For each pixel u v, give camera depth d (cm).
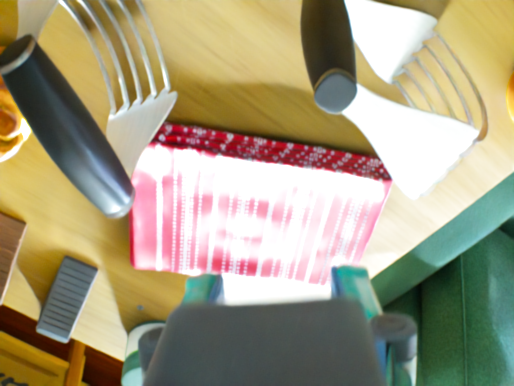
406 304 88.9
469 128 31.7
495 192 71.5
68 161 30.5
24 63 27.3
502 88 43.7
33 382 193.9
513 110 42.5
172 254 54.8
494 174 49.9
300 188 49.6
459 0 38.8
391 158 33.6
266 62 42.7
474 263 86.1
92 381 234.4
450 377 76.7
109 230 55.3
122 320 65.8
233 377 6.8
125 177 33.8
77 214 53.8
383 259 57.8
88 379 233.3
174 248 54.4
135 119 40.1
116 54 42.2
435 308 84.6
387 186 47.8
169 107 39.2
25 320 204.5
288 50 41.9
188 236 53.8
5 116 41.2
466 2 38.9
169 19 40.3
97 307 64.2
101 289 61.8
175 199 50.7
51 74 28.6
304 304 8.6
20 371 188.8
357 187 48.8
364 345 7.3
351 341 7.4
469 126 31.6
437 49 41.5
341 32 32.2
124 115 41.3
